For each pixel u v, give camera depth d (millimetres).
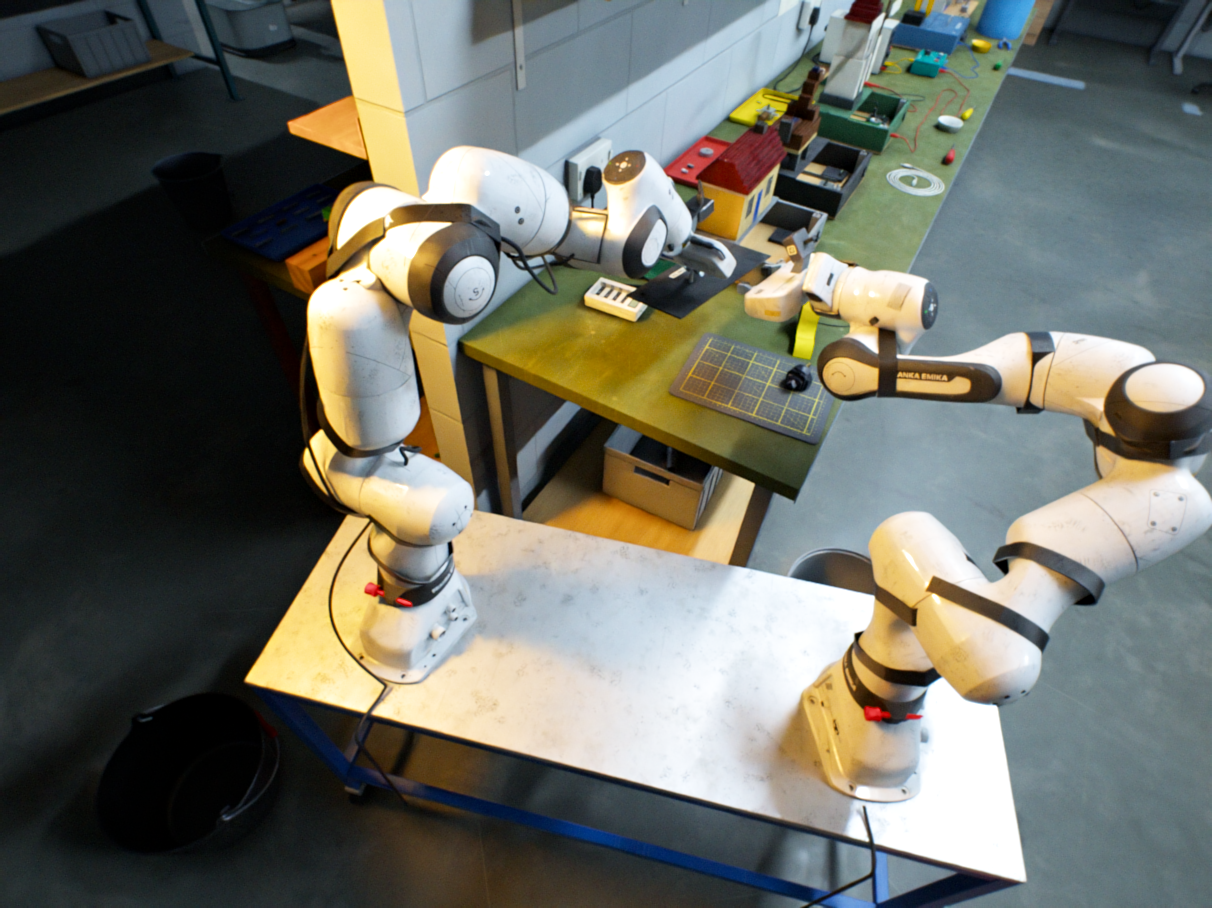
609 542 1245
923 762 1004
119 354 2581
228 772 1596
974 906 1489
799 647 1120
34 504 2093
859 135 2021
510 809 1394
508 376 1591
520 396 1690
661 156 1847
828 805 957
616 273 1010
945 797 972
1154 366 748
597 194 1610
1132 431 740
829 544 2137
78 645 1793
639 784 969
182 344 2638
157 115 4041
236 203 3388
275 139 3899
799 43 2535
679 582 1194
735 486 2025
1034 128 4575
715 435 1194
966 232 3551
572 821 1565
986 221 3644
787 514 2211
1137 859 1568
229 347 2640
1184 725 1792
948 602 761
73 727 1652
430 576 1004
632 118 1608
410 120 997
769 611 1164
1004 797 976
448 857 1504
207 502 2130
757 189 1471
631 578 1195
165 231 3182
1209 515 714
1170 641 1961
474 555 1212
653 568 1211
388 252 670
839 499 2265
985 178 4007
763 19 2102
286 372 1915
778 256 1595
